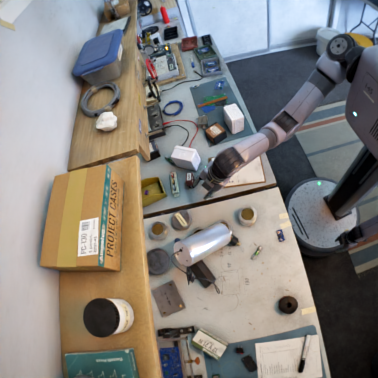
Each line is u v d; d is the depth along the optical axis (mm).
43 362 335
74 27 810
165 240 894
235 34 2330
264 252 784
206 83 1248
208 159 1014
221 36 2339
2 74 420
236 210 882
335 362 1109
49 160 551
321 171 1744
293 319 654
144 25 2090
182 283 802
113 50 695
